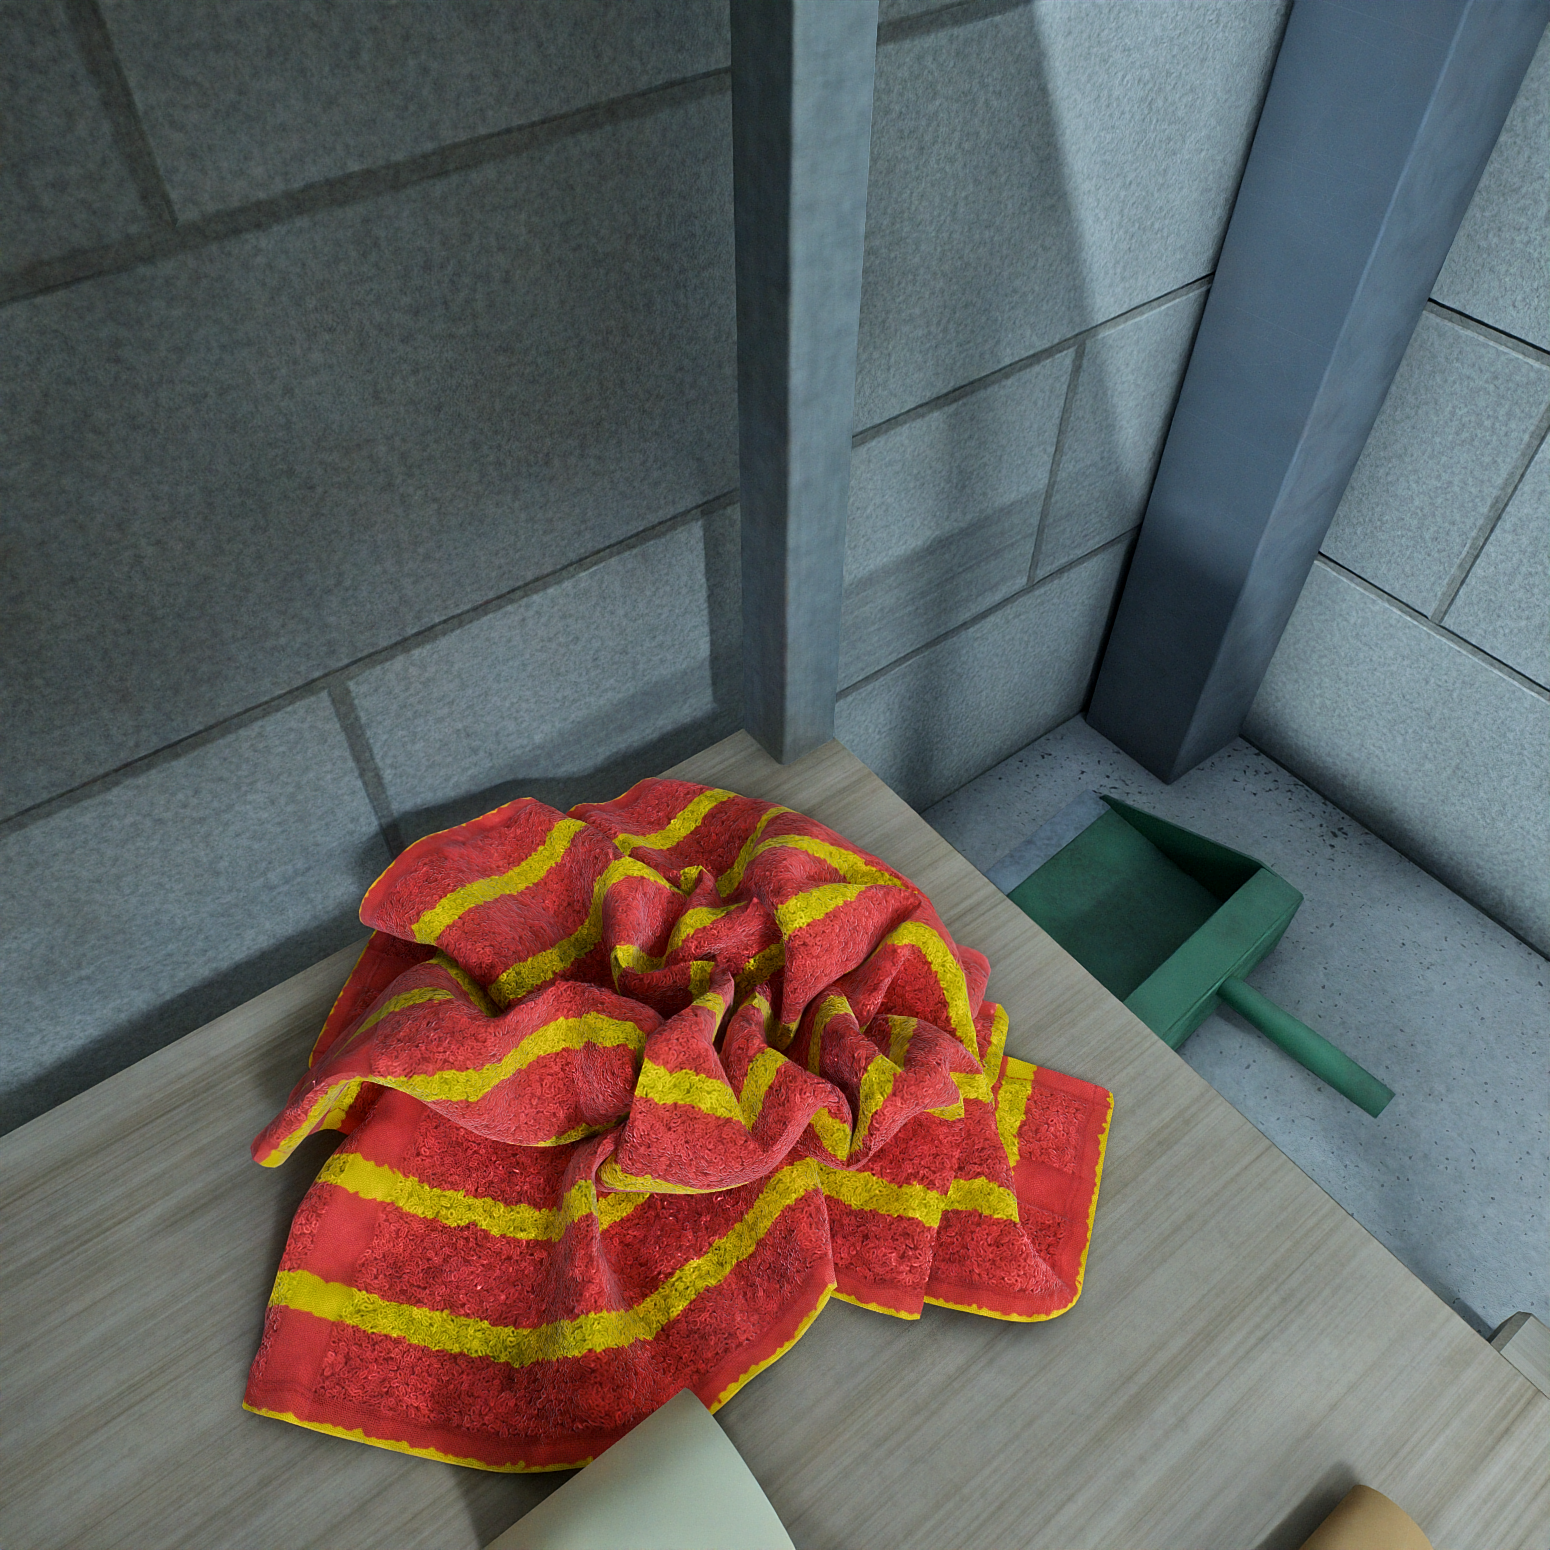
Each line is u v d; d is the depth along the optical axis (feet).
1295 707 3.432
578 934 2.010
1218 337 2.693
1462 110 2.202
